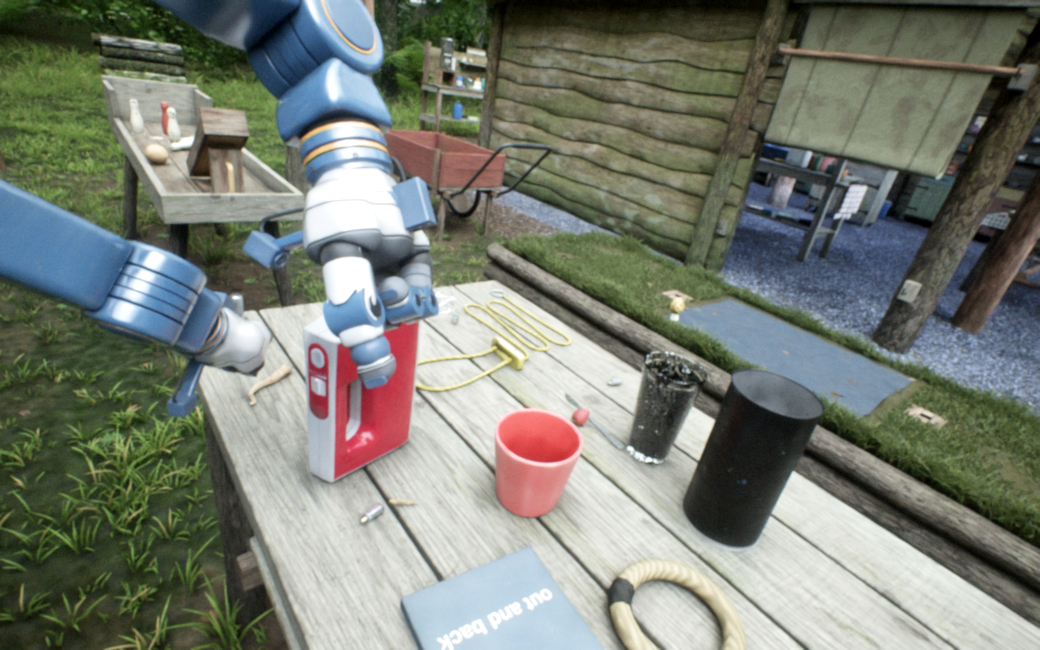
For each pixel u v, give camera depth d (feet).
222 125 5.819
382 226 1.111
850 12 10.485
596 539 2.041
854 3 10.408
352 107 1.130
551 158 17.921
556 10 16.630
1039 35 8.771
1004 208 25.982
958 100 9.352
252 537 3.636
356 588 1.698
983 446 5.742
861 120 10.538
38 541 4.281
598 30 15.516
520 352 3.304
